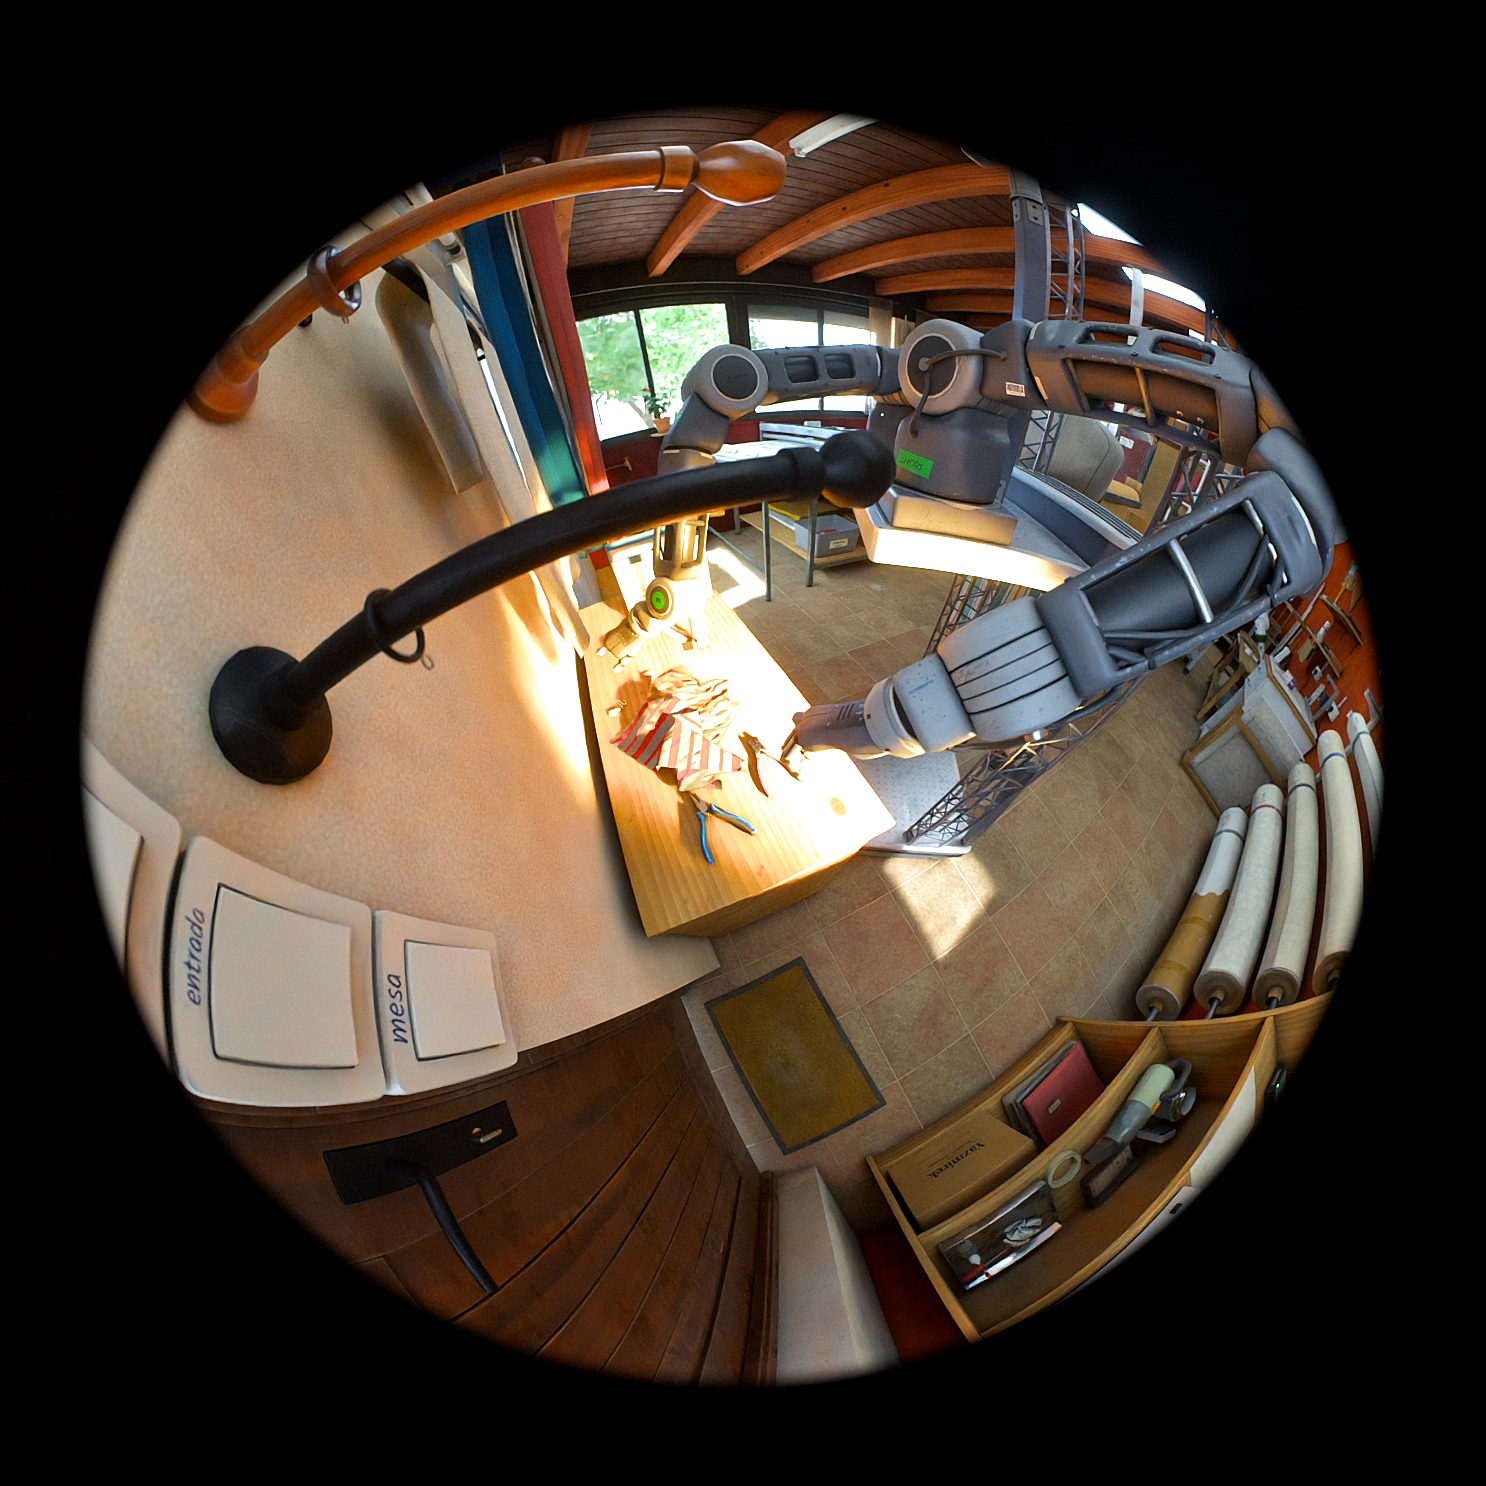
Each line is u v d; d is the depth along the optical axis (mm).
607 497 93
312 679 76
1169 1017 374
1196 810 919
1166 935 680
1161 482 665
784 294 1325
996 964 871
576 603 542
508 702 367
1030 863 1048
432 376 160
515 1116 204
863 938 1015
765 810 517
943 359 170
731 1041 860
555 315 371
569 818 425
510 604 467
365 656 87
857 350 273
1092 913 867
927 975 905
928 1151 485
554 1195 153
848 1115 670
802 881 655
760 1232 314
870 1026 843
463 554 86
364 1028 58
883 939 1002
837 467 107
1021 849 1087
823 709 293
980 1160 348
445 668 251
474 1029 104
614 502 94
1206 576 56
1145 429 77
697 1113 572
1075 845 1040
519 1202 116
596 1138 280
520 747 360
